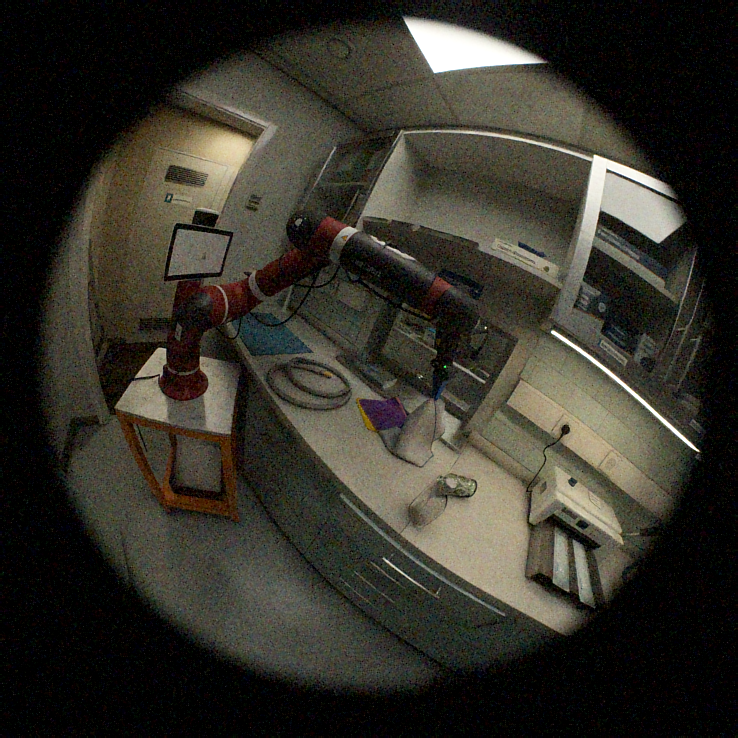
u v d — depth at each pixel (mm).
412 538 387
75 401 459
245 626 331
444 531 424
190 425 499
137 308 1317
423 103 615
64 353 367
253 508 959
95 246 632
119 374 1030
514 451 746
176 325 456
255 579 577
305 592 621
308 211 410
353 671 272
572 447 563
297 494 685
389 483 532
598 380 533
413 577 361
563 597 197
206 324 510
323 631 439
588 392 560
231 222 943
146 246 1123
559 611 163
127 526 378
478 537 418
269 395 668
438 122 746
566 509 398
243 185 841
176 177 972
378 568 428
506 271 616
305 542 719
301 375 845
